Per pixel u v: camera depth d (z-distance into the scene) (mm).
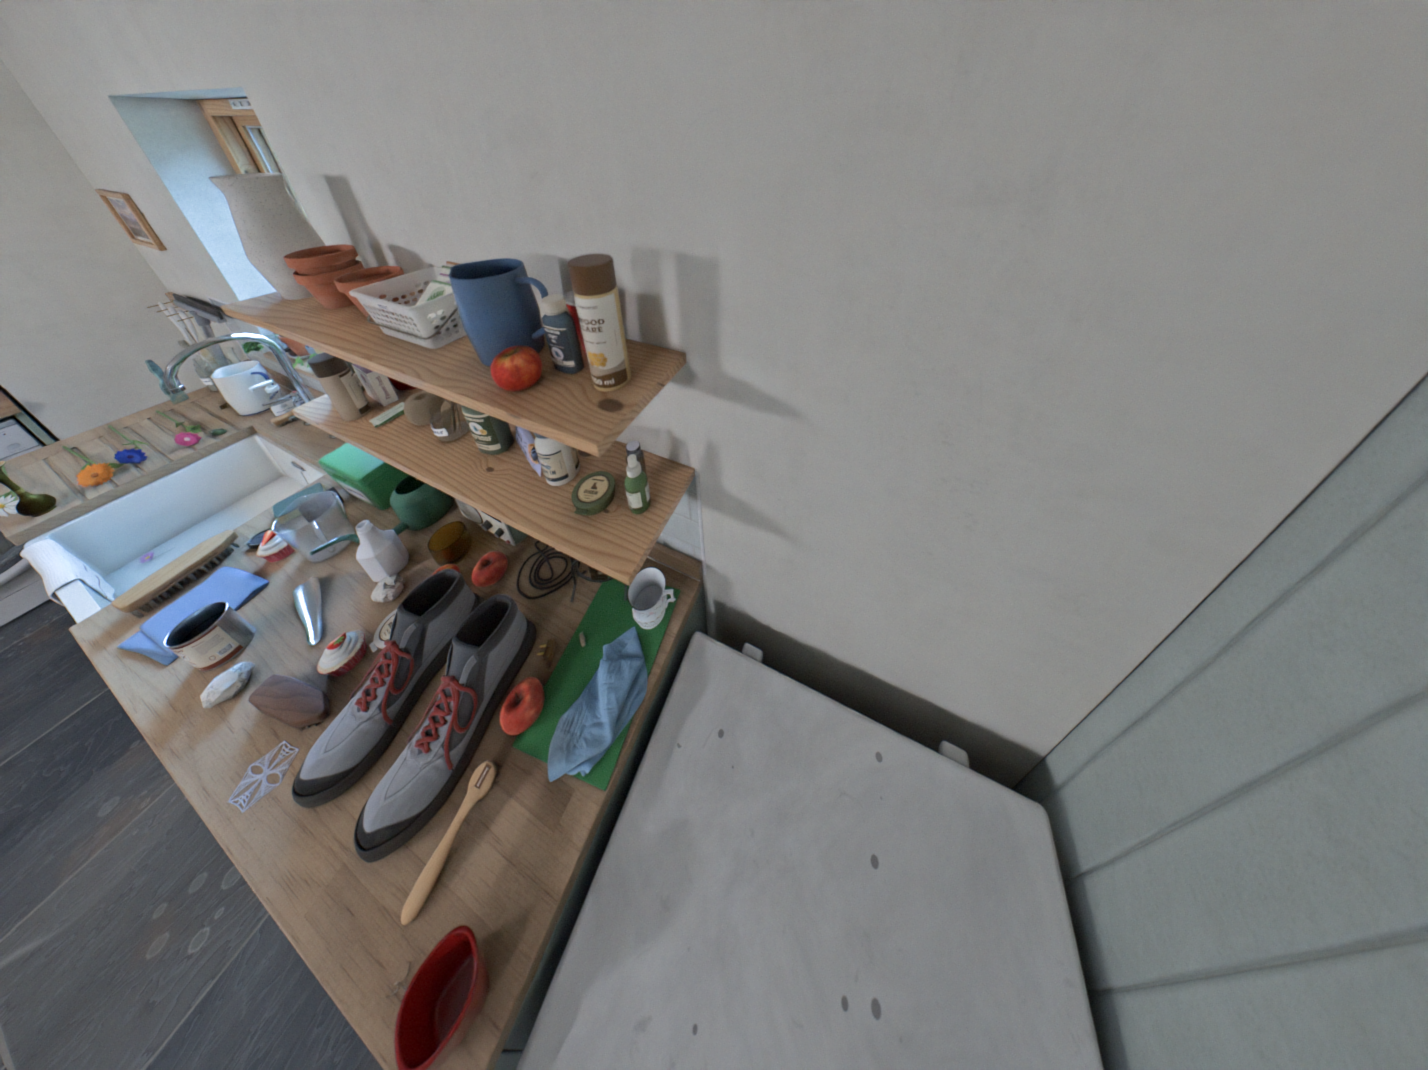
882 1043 460
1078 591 538
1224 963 384
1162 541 462
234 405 1339
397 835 543
